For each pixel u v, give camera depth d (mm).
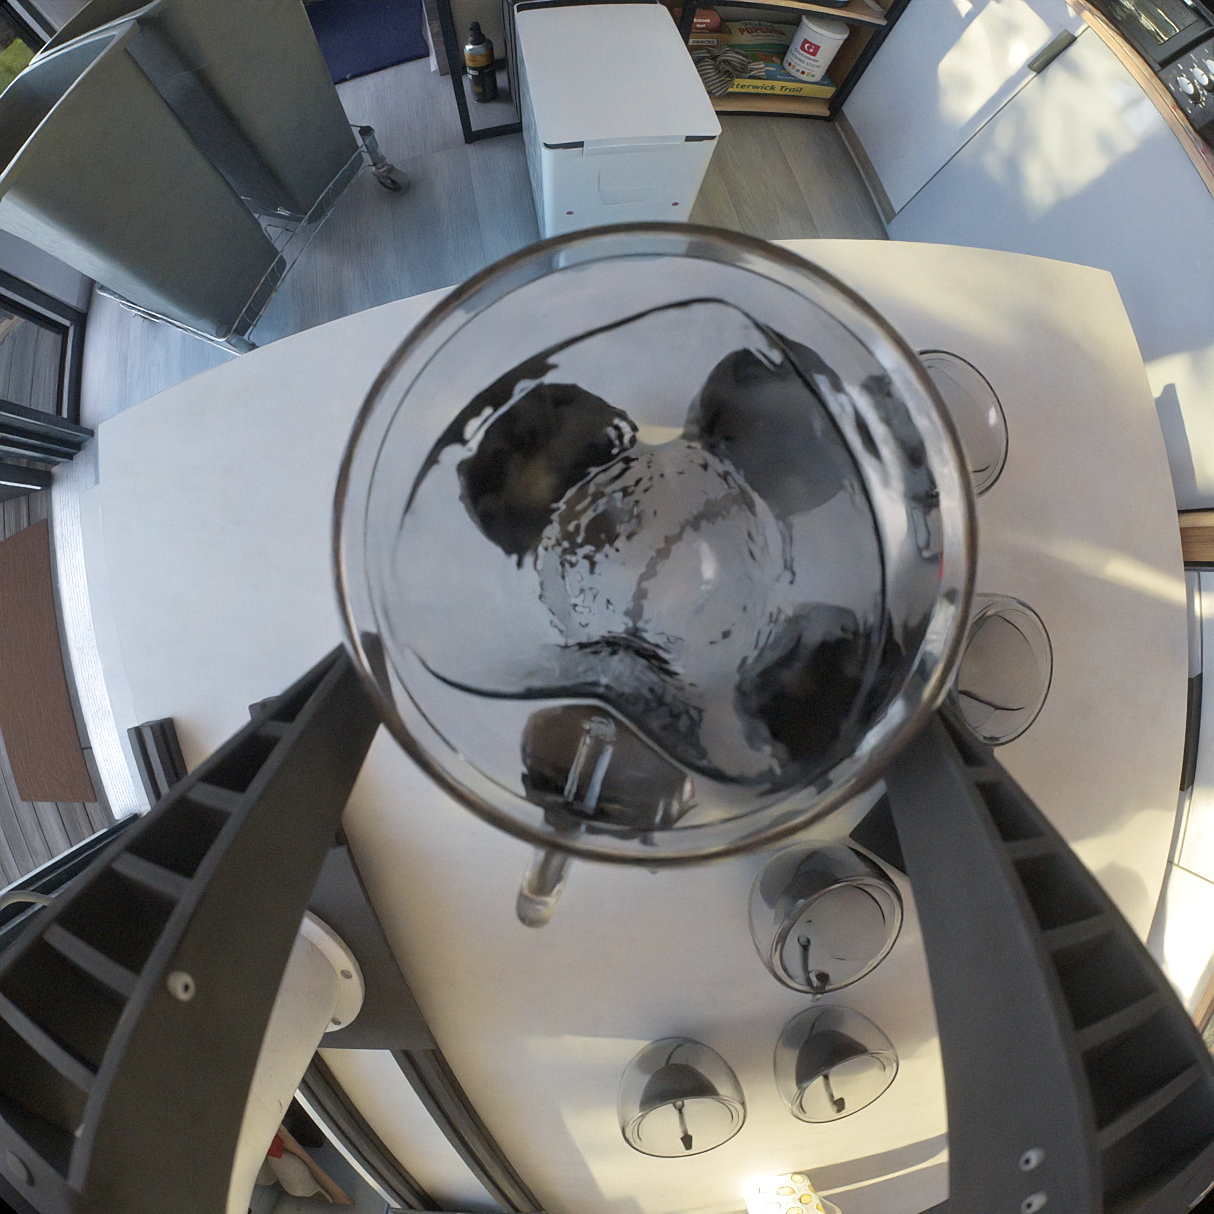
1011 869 55
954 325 387
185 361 1072
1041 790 409
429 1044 350
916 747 84
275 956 61
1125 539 406
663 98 656
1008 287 389
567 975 390
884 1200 439
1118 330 399
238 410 360
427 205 1092
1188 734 454
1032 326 392
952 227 911
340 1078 385
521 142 1095
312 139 752
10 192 255
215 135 608
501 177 1098
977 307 388
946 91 698
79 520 1064
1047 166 580
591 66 647
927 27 612
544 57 642
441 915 383
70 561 1066
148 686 364
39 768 1074
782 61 975
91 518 357
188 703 366
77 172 342
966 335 388
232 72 462
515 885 385
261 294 931
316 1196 768
